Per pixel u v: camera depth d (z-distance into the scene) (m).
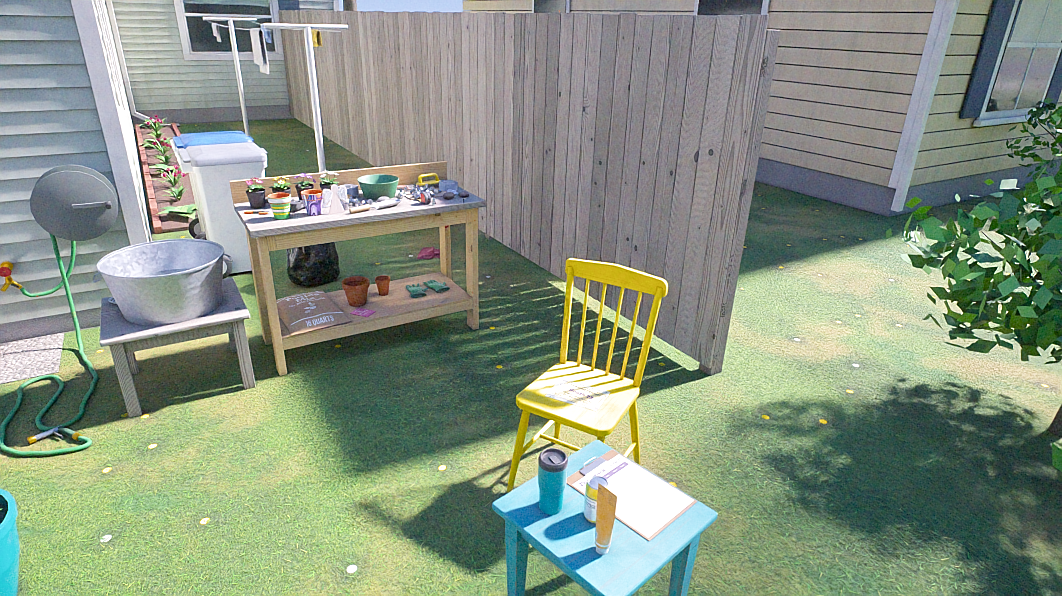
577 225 4.236
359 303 3.620
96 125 3.440
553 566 2.213
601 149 3.859
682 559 1.818
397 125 6.832
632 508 1.777
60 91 3.314
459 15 5.120
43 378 3.232
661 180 3.456
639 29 3.381
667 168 3.398
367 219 3.231
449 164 5.848
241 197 3.378
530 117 4.487
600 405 2.345
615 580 1.552
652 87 3.380
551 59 4.132
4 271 3.385
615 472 1.917
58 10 3.189
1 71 3.165
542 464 1.689
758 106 2.879
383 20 6.606
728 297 3.275
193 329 2.979
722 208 3.120
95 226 3.392
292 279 4.395
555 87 4.153
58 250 3.412
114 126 3.474
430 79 5.853
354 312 3.550
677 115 3.262
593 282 4.202
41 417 2.923
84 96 3.371
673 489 1.854
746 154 2.956
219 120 10.897
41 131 3.326
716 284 3.251
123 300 2.857
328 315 3.410
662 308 3.651
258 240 3.030
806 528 2.413
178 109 10.526
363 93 7.629
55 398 3.061
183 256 3.260
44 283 3.584
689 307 3.456
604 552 1.624
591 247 4.145
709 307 3.325
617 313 2.482
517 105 4.609
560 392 2.418
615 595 1.511
